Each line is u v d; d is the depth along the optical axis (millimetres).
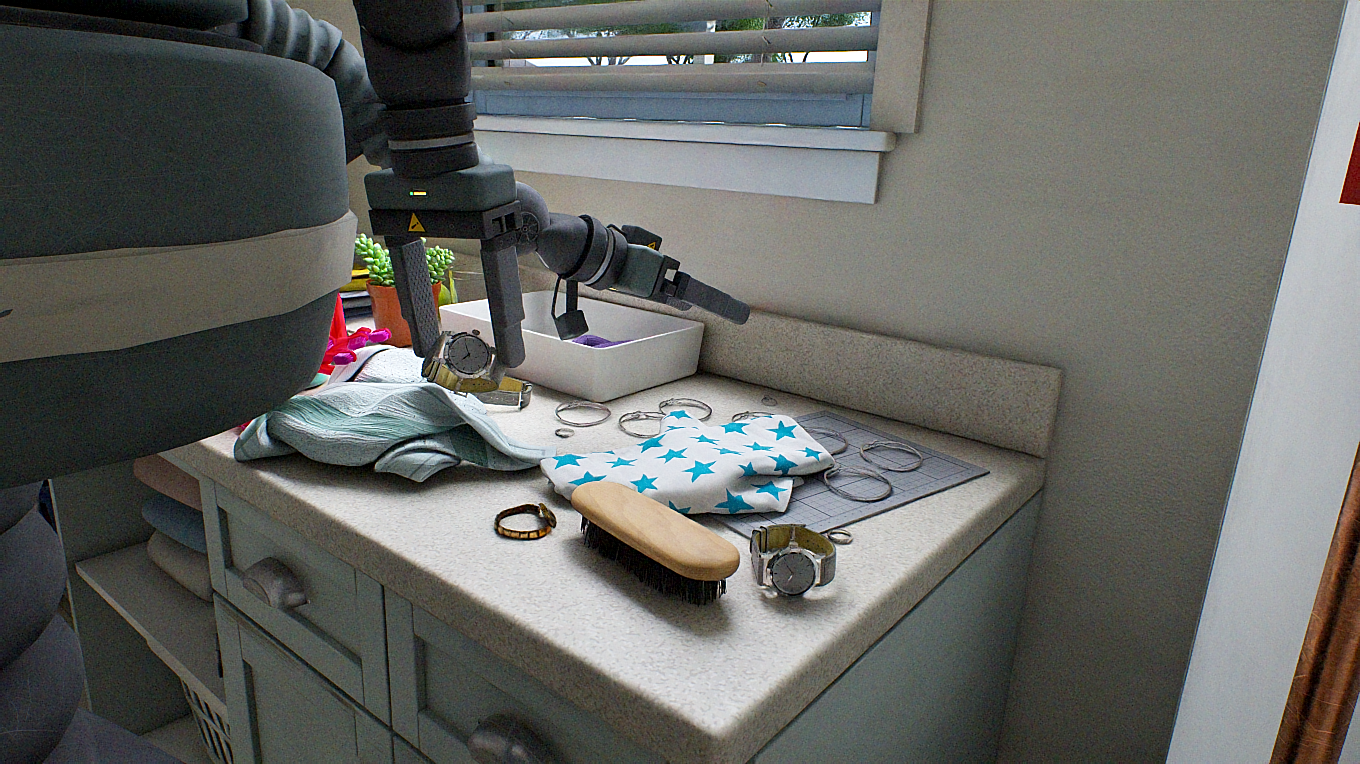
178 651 1189
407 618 688
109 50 158
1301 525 424
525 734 603
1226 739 475
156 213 167
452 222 627
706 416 968
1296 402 438
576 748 592
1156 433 845
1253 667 455
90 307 161
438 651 685
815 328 1033
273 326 204
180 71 169
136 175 163
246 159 184
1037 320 897
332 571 755
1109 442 875
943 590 714
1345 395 399
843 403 1029
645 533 607
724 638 553
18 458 168
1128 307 840
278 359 211
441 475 786
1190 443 828
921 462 851
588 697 526
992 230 908
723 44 1125
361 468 794
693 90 1180
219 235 180
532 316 1292
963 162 914
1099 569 905
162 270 169
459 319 1131
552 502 740
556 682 544
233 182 182
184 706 1603
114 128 158
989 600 836
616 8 1205
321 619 809
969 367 922
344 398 819
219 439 849
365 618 733
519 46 1348
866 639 600
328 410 811
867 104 1059
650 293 863
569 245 822
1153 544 867
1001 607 878
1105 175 830
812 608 592
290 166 198
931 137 930
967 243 928
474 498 741
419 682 703
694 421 908
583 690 528
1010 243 899
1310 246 444
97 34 162
